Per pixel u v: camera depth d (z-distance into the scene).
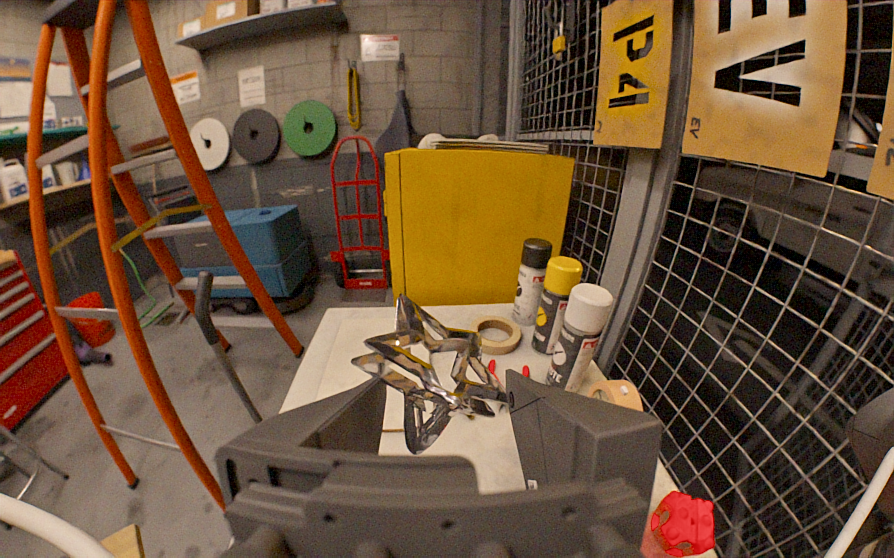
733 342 1.546
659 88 0.319
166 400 0.580
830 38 0.080
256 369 1.404
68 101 0.995
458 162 0.605
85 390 0.548
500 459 0.347
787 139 0.157
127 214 1.835
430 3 1.520
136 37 0.413
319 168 2.029
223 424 1.049
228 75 1.584
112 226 0.457
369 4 1.488
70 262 1.258
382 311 0.687
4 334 0.589
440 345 0.158
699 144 0.273
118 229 1.742
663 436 1.009
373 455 0.052
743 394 1.121
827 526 0.370
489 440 0.376
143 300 1.980
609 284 0.564
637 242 0.481
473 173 0.619
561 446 0.068
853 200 1.214
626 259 0.504
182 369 1.315
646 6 0.287
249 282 1.105
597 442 0.053
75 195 1.256
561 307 0.485
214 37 1.313
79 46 0.368
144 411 0.997
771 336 1.547
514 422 0.111
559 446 0.069
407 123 1.811
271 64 1.606
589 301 0.359
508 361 0.531
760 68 3.711
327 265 2.418
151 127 1.633
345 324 0.619
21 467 0.401
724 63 0.203
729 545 0.478
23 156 0.758
